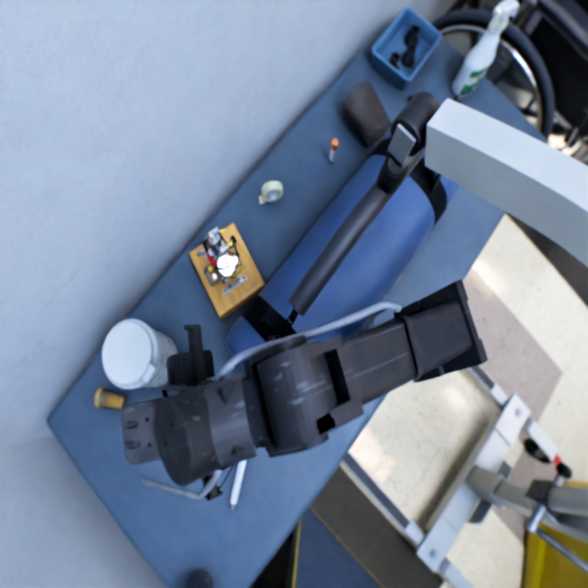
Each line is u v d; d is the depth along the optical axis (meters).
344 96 0.970
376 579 1.243
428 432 1.350
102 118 0.497
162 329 0.831
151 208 0.740
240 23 0.609
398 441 1.339
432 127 0.333
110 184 0.596
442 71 1.006
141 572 0.869
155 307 0.840
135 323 0.664
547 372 1.414
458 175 0.348
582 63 0.915
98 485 0.759
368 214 0.469
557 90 1.038
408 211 0.739
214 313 0.844
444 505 1.189
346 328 0.706
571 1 1.093
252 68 0.725
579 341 1.446
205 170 0.823
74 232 0.589
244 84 0.738
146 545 0.742
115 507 0.753
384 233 0.725
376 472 1.315
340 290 0.698
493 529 1.290
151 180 0.684
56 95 0.412
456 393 1.382
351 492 1.298
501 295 1.466
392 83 0.982
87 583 0.687
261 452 0.791
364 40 1.087
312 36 0.831
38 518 0.697
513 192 0.307
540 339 1.439
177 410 0.263
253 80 0.755
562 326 1.454
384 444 1.335
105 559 0.792
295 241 0.886
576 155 1.137
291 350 0.268
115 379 0.642
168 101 0.590
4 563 0.530
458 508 1.170
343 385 0.286
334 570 1.020
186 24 0.515
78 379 0.802
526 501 0.811
